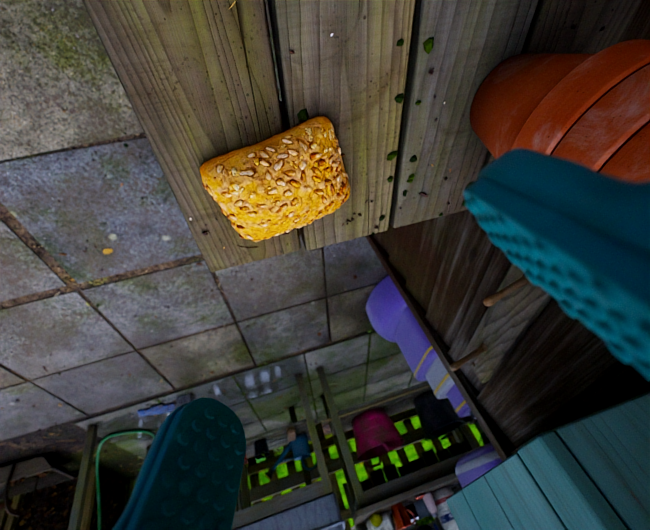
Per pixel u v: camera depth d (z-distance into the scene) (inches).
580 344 17.05
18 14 26.79
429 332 33.04
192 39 7.12
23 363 54.66
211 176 8.67
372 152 10.46
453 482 71.88
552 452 10.36
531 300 18.35
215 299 57.50
